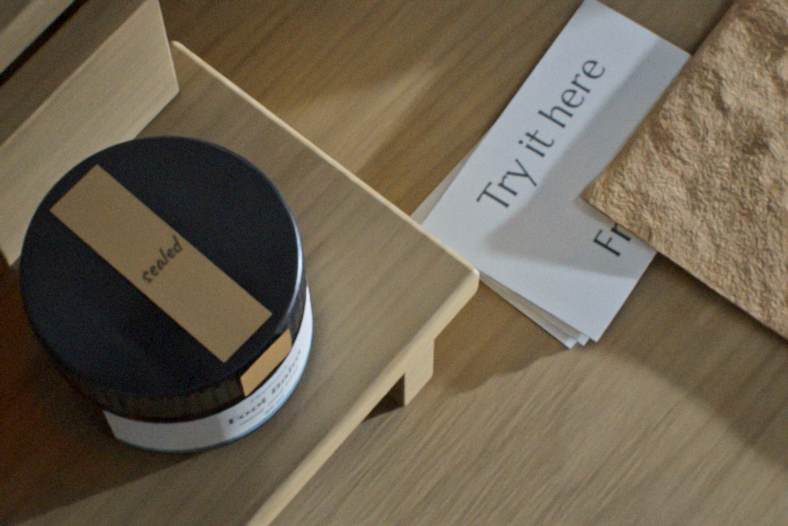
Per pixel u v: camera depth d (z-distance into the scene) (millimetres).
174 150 413
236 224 406
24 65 416
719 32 536
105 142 450
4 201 426
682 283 513
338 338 444
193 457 434
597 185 519
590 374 505
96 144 446
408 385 489
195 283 401
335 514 492
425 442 499
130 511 429
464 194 521
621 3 544
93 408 438
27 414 438
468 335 509
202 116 464
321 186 457
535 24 542
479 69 537
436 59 538
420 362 483
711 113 527
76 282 402
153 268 403
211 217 407
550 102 530
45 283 402
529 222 518
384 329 444
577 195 520
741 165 522
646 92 531
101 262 404
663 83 532
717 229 516
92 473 433
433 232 517
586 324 507
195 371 395
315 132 531
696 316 510
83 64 416
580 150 525
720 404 501
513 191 521
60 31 419
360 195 456
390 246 451
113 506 430
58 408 438
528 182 522
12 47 411
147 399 395
